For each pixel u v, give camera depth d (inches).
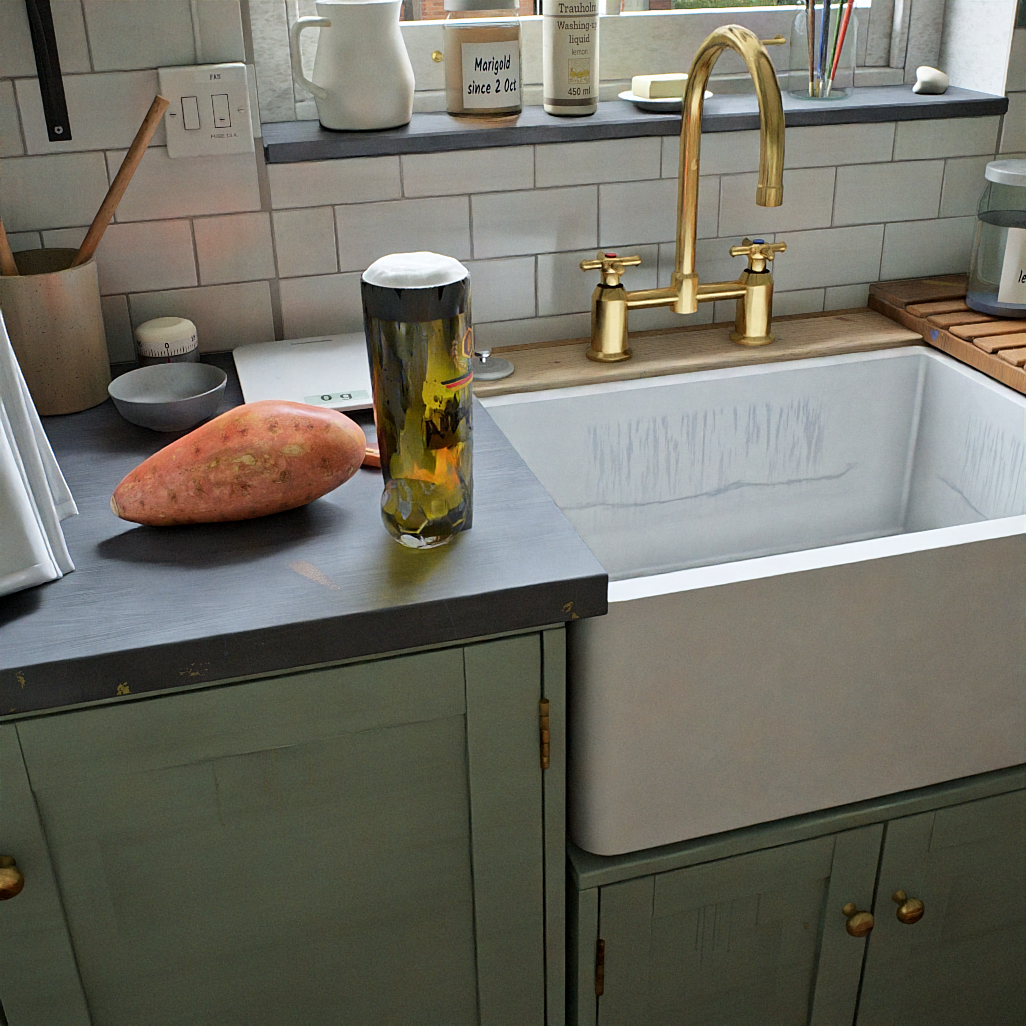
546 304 56.50
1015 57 57.75
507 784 38.36
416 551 36.24
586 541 55.05
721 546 57.23
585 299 56.93
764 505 56.95
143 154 45.26
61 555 35.22
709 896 43.12
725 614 37.92
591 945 42.50
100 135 48.16
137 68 47.54
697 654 38.31
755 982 46.32
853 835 43.85
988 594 40.71
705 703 39.30
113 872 36.04
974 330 54.31
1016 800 45.60
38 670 31.20
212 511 37.00
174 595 34.18
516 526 37.57
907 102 56.81
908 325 57.94
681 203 52.90
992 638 41.68
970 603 40.66
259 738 35.10
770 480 56.47
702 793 41.04
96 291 46.36
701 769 40.54
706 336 57.44
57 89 46.82
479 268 54.87
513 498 39.35
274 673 34.32
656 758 39.76
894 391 56.36
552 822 39.56
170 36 47.34
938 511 56.60
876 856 44.70
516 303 56.07
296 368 48.91
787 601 38.39
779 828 42.79
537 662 36.68
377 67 50.43
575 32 52.64
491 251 54.70
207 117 47.69
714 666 38.72
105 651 31.63
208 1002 39.21
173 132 47.58
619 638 37.20
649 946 43.35
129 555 36.38
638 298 54.06
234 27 47.84
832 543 58.72
